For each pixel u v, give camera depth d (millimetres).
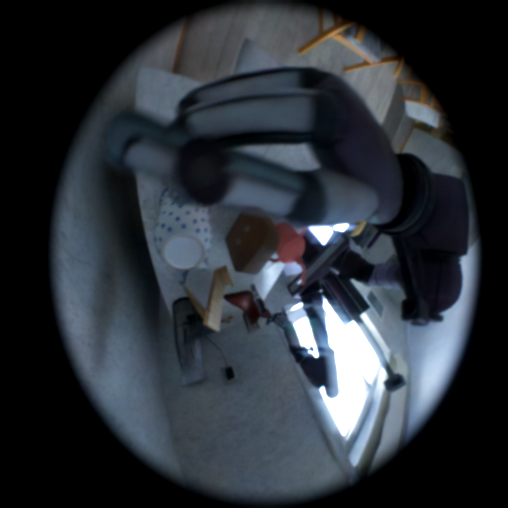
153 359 383
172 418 325
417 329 1304
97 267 152
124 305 250
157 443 169
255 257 195
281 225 303
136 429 125
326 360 357
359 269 569
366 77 743
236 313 590
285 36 438
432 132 1162
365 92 873
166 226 110
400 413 494
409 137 1680
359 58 592
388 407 583
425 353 827
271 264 440
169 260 127
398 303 2256
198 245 136
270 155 199
